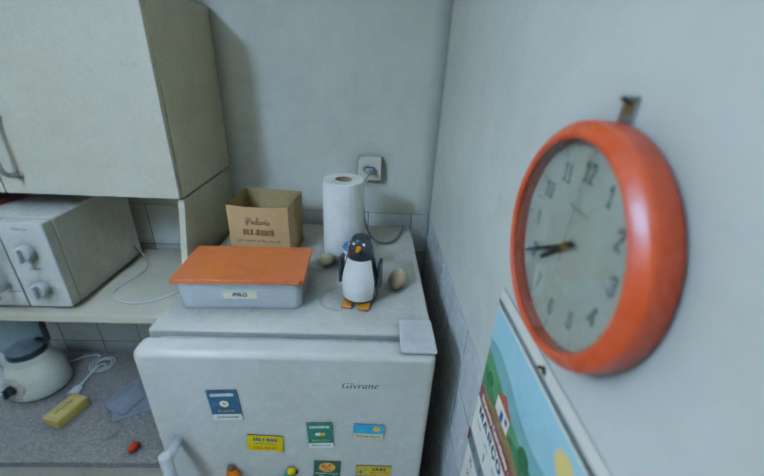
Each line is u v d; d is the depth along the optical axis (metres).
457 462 0.767
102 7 0.702
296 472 0.816
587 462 0.320
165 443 0.774
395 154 1.169
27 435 1.136
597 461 0.308
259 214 0.935
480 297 0.650
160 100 0.781
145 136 0.808
